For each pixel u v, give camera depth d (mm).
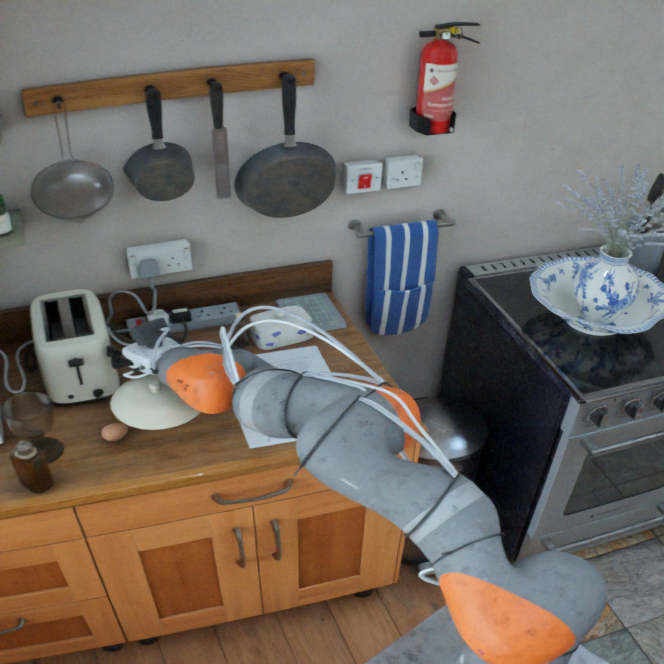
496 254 2412
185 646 2288
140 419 1696
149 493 1719
